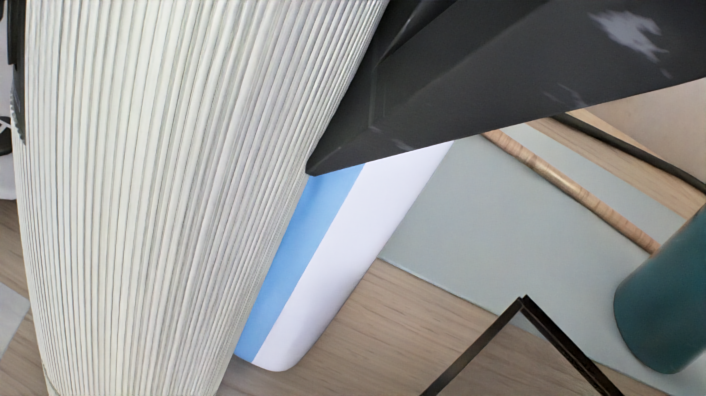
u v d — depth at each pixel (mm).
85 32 59
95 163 72
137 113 65
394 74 72
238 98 67
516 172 307
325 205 132
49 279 97
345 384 200
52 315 106
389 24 79
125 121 66
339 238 137
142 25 57
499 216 280
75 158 72
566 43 53
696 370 261
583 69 55
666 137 399
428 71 64
